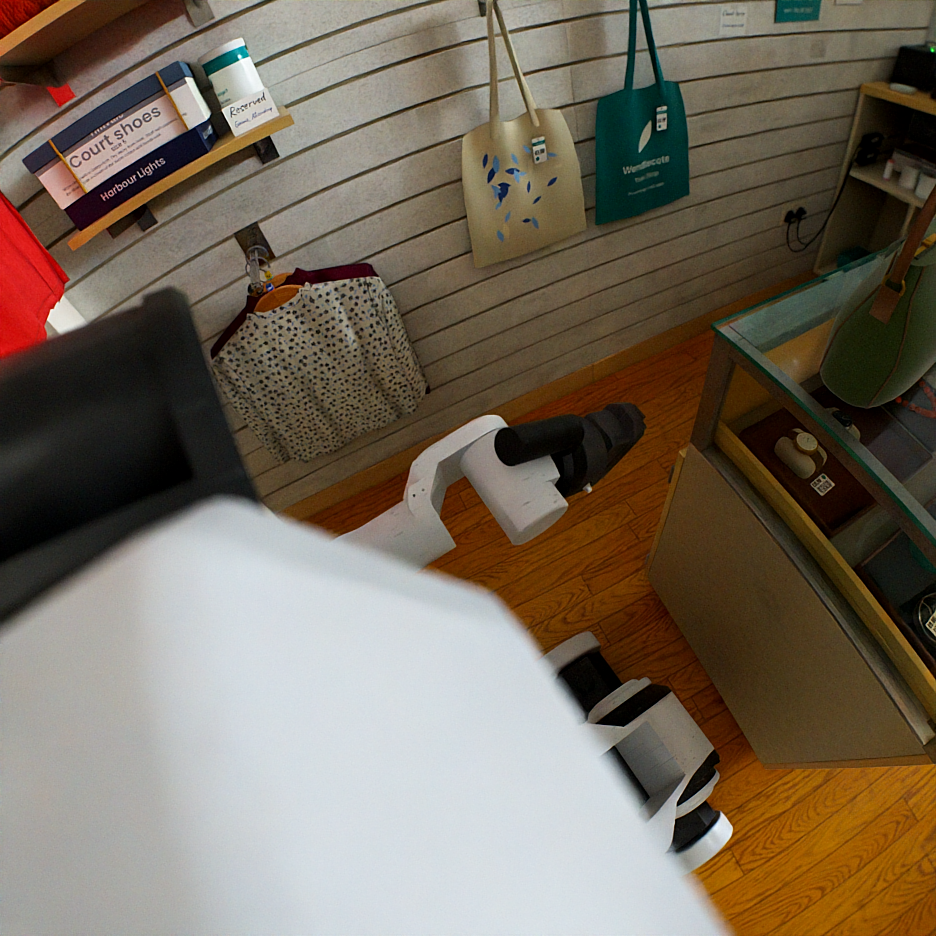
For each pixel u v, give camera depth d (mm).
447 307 1246
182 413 125
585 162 1039
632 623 1187
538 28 754
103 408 119
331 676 55
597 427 511
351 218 964
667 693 569
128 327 128
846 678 477
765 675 702
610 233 1240
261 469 1421
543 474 424
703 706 1013
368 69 731
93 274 803
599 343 1566
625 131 949
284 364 1040
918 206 1069
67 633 51
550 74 841
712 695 1021
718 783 898
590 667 961
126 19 504
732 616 759
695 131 1043
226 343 951
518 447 386
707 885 771
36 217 664
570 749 63
